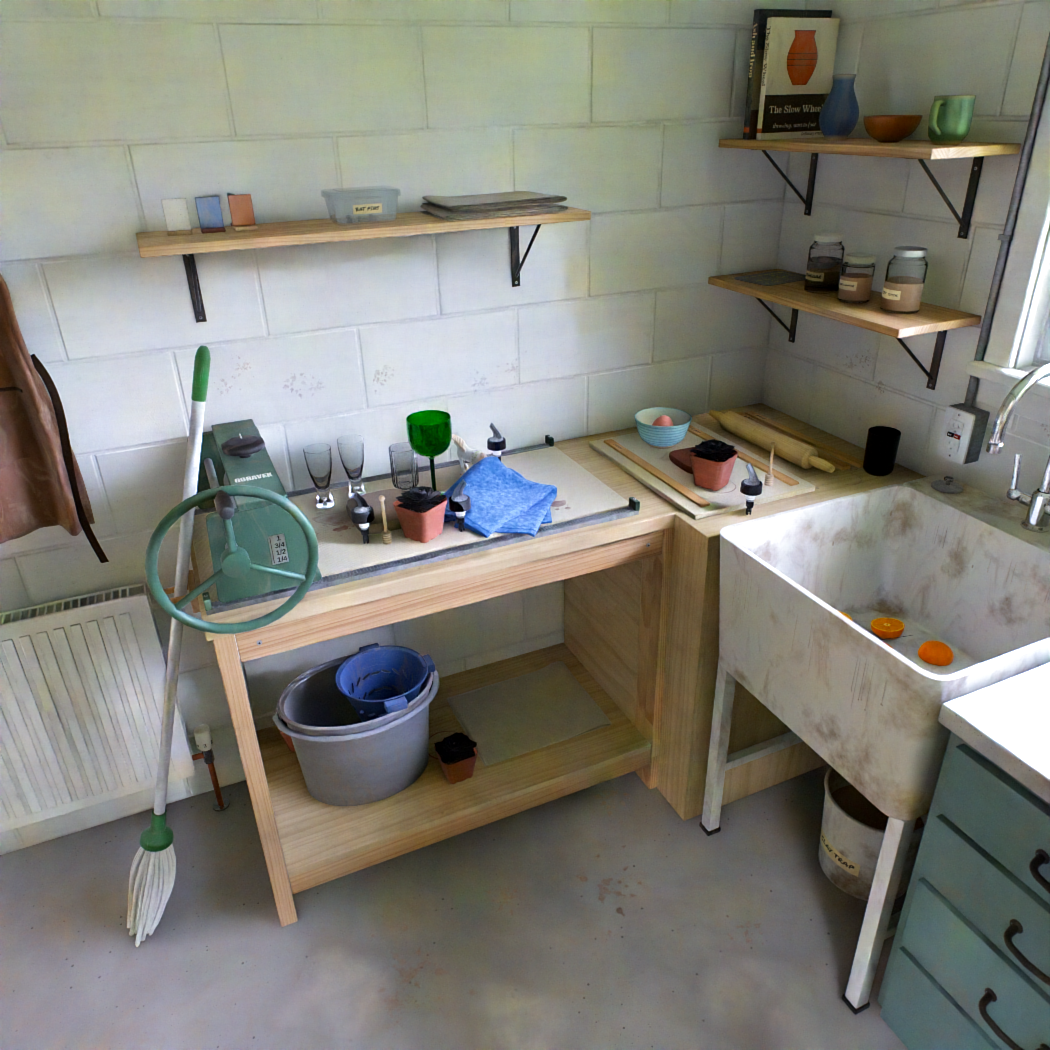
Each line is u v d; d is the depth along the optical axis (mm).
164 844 1831
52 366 1693
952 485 1880
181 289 1733
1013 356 1729
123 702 1955
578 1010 1702
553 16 1816
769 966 1779
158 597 1397
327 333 1896
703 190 2143
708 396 2429
